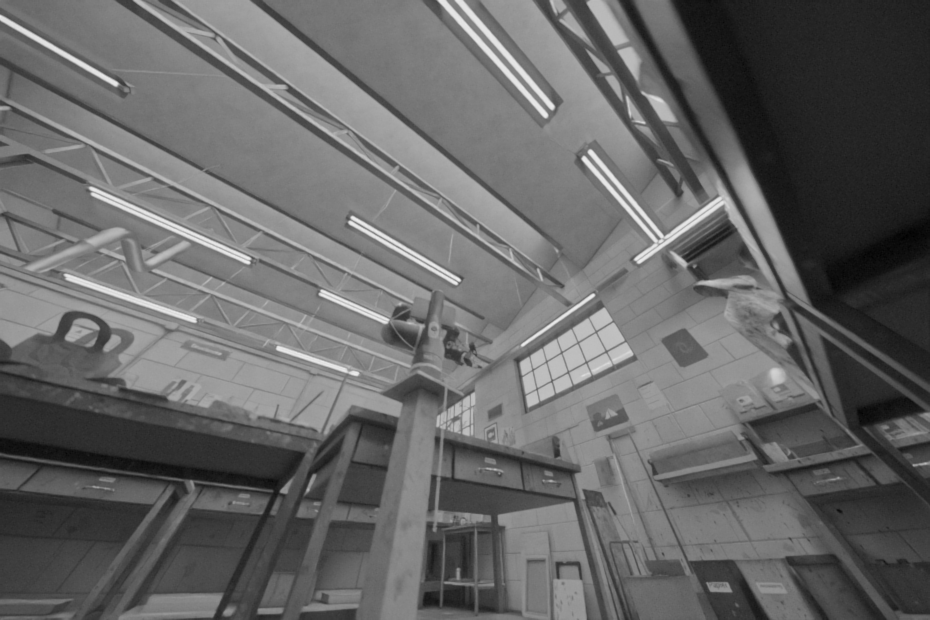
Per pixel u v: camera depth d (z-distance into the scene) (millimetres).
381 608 500
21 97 3261
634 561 2266
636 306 3423
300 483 709
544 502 1395
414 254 2828
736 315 1409
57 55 1678
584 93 3446
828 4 174
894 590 1143
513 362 5077
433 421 852
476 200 4519
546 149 3627
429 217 4439
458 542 4075
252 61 2630
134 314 2397
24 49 2619
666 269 3308
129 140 3711
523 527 3295
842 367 446
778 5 176
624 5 177
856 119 222
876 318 413
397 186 2966
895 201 275
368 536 2491
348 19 2596
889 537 1399
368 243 4364
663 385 2730
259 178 3628
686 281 3028
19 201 3862
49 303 2103
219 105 3214
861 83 205
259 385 2702
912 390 280
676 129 3448
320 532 696
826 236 306
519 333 5350
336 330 6695
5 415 678
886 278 302
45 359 767
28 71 2688
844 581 1337
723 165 244
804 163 249
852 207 280
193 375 2418
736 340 2394
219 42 2460
